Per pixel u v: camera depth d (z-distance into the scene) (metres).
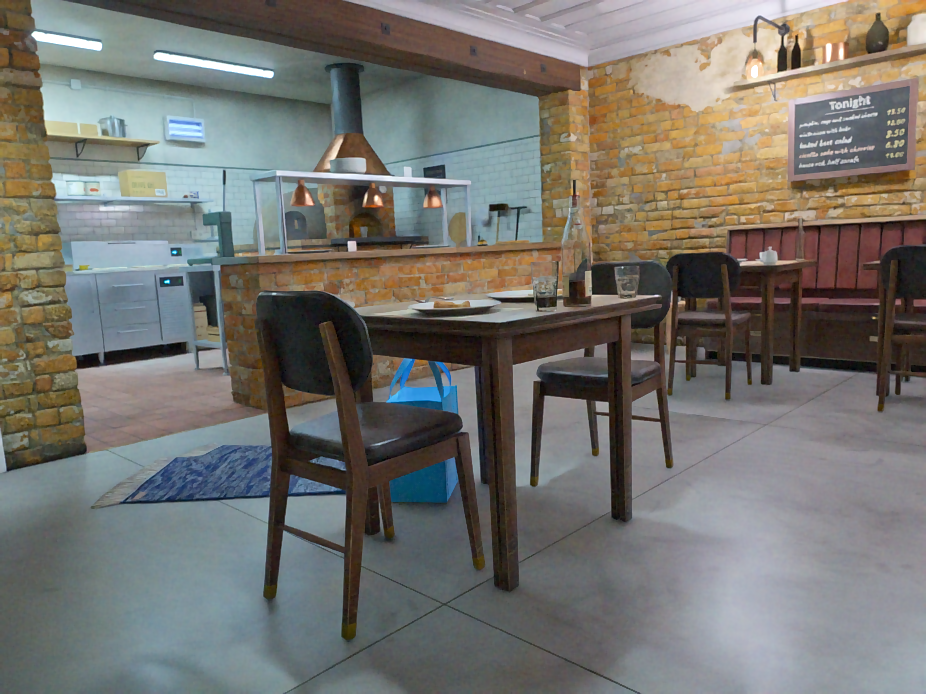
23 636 1.769
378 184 5.116
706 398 4.037
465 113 7.475
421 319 1.857
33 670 1.617
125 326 6.629
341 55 4.802
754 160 5.461
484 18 5.214
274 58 6.877
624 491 2.284
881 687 1.414
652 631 1.656
